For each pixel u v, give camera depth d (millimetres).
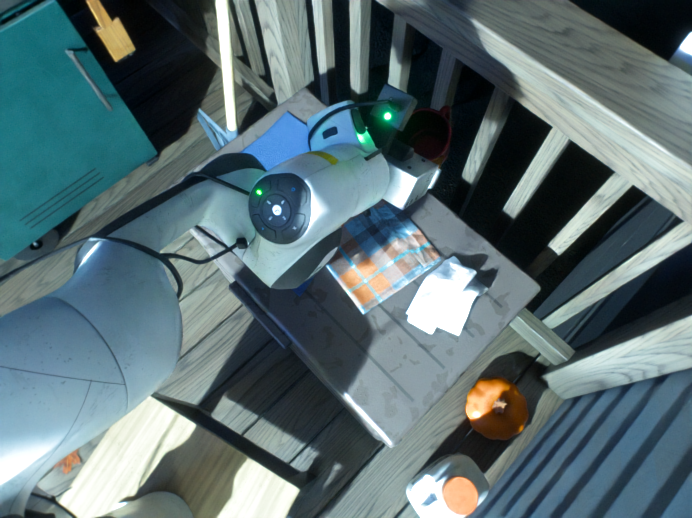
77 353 312
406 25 904
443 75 918
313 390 1390
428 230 992
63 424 302
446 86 933
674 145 580
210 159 1065
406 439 1336
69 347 310
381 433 840
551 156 847
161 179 1675
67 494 893
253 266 538
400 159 617
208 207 524
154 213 450
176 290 1514
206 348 1441
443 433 1341
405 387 868
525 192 970
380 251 969
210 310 1487
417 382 872
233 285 963
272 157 1064
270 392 1389
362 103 534
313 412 1366
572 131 725
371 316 921
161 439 929
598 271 2788
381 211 1007
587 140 715
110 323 335
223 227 535
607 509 737
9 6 961
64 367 304
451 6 678
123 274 372
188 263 1550
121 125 1405
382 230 988
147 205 453
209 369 1416
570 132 729
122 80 1860
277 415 1364
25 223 1397
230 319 1475
